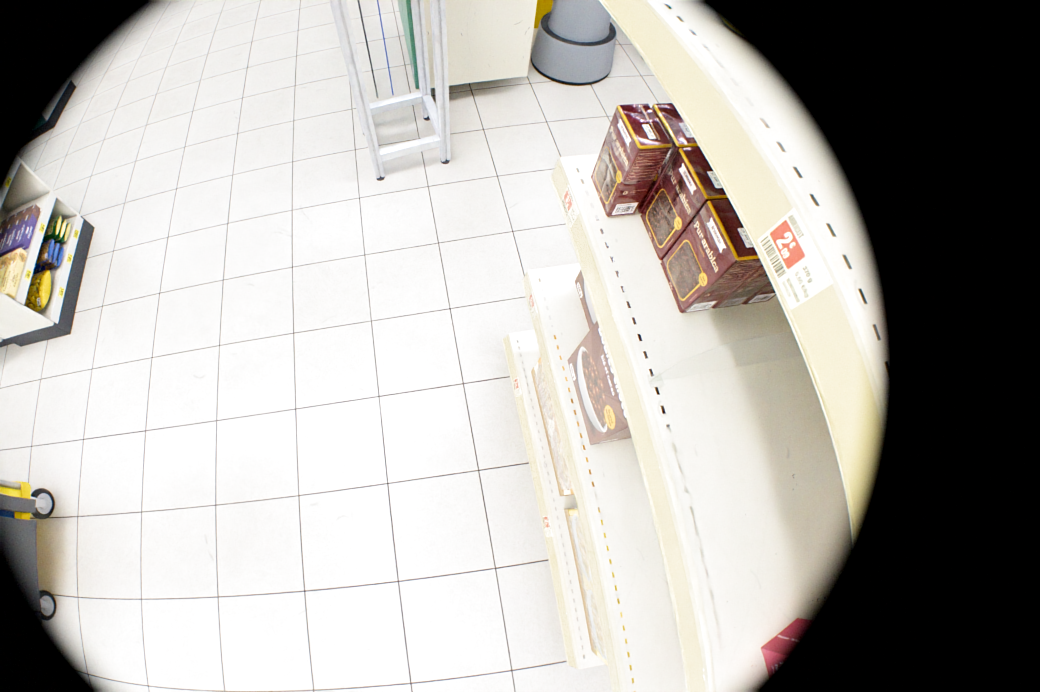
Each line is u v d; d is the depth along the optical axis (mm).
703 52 283
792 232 233
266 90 2012
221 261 1646
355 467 1324
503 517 1239
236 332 1527
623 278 549
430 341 1452
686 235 478
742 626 396
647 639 680
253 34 2239
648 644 677
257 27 2266
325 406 1401
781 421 467
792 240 234
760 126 252
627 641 683
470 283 1518
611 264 558
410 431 1350
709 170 440
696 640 406
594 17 1567
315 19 2229
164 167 1883
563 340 886
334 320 1510
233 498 1319
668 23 296
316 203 1706
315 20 2225
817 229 218
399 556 1224
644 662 667
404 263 1570
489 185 1666
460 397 1375
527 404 1217
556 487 1133
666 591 705
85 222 1730
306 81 2006
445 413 1361
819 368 227
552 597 1151
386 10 2198
